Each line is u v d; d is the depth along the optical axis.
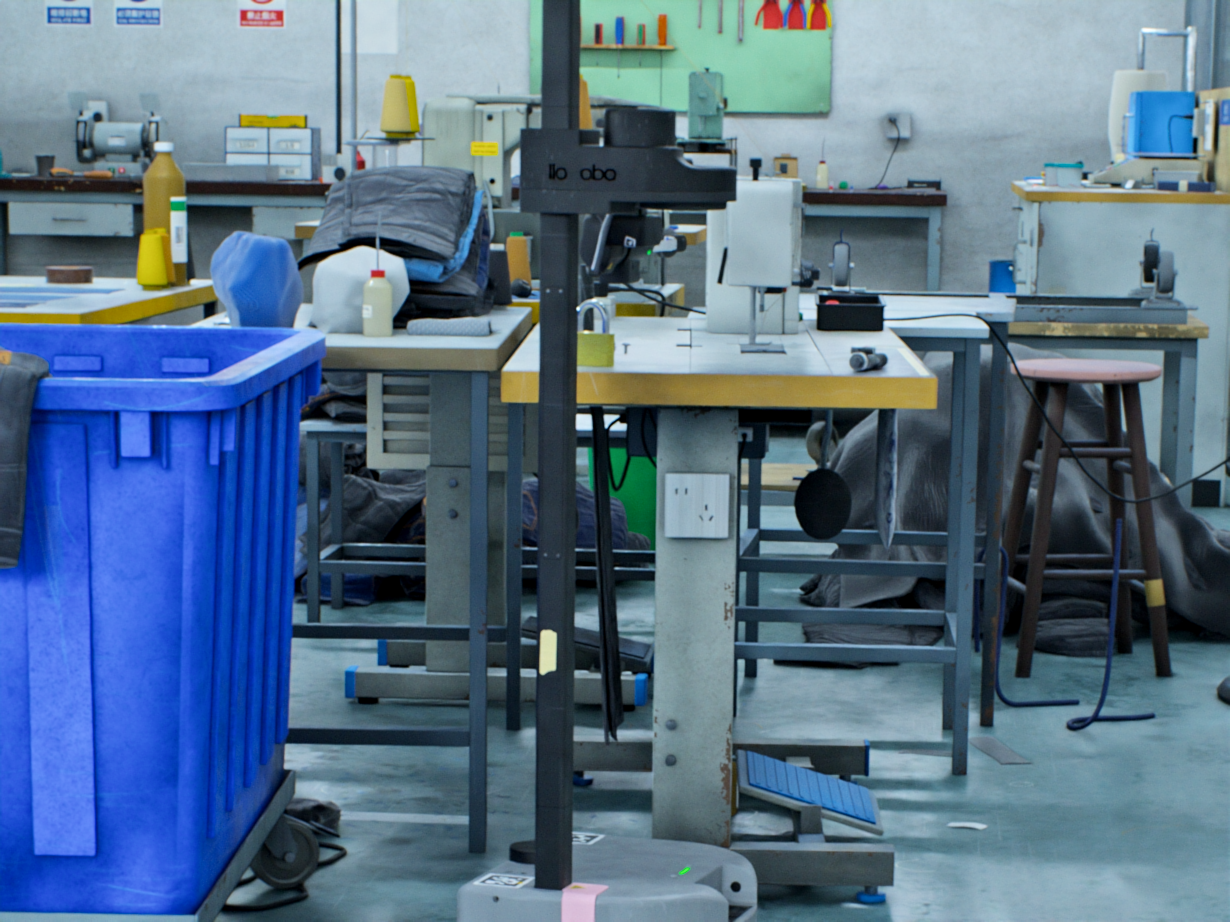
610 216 4.038
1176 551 7.011
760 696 6.243
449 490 6.013
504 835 4.992
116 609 3.707
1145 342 7.832
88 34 12.112
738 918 4.019
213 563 3.791
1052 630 6.829
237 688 3.990
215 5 12.058
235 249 5.009
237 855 4.089
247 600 4.032
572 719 3.931
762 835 5.020
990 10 11.849
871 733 5.879
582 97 5.020
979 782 5.452
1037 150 11.922
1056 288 9.435
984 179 11.954
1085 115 11.887
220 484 3.793
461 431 5.997
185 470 3.685
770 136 11.986
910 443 7.156
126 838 3.766
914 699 6.235
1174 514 7.077
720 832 4.576
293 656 6.625
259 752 4.300
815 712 6.081
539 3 11.950
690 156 12.021
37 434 3.656
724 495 4.458
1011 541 6.709
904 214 11.258
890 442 5.098
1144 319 7.801
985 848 4.953
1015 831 5.076
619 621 7.143
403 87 5.840
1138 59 11.101
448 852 4.871
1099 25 11.828
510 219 6.207
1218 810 5.256
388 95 5.836
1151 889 4.701
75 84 12.148
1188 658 6.770
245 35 12.069
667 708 4.546
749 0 11.890
